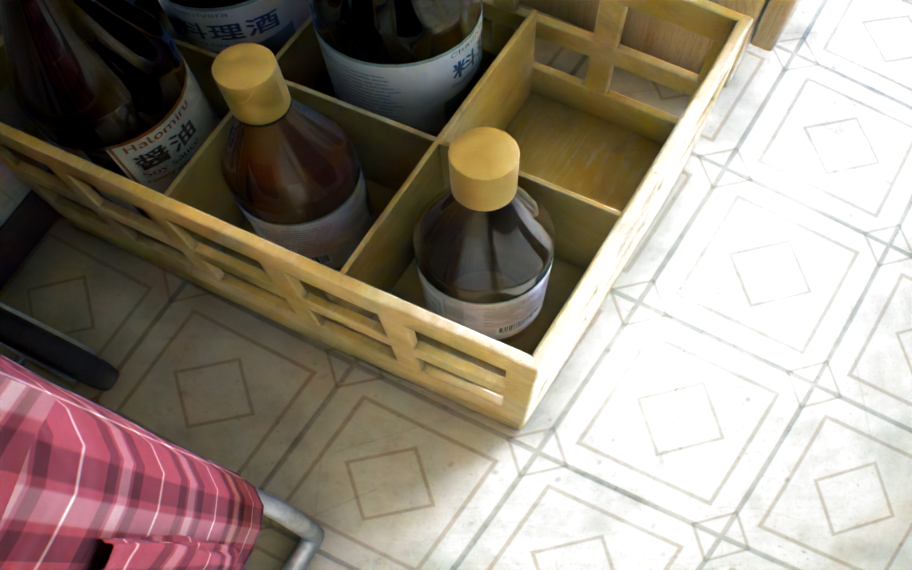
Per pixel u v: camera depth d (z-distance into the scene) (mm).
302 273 550
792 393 757
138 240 732
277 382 773
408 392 768
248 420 764
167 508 422
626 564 718
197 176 668
